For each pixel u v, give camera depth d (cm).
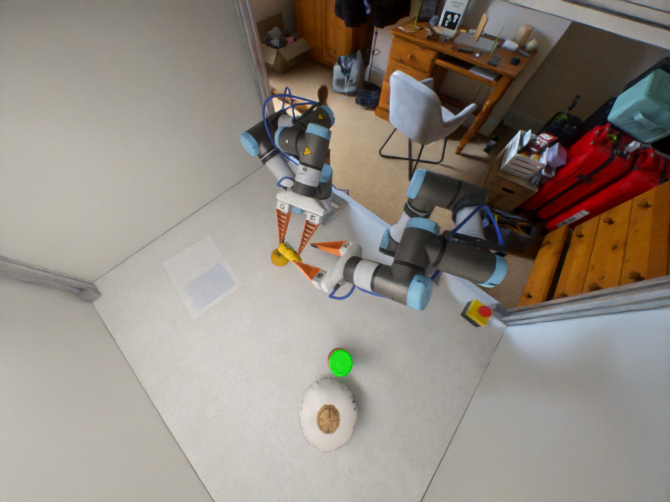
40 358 49.1
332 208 94.6
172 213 88.0
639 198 117.0
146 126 64.0
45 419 41.2
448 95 233.3
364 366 70.0
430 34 167.5
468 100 224.5
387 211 185.3
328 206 92.0
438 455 60.2
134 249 85.1
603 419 36.4
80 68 48.2
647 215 106.3
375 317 77.1
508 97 202.1
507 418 51.8
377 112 241.8
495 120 220.6
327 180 79.1
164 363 69.0
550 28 159.1
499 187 171.4
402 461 59.5
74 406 47.0
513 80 184.9
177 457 56.8
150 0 49.7
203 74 66.7
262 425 62.5
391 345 73.0
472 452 53.4
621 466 30.9
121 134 60.8
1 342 45.3
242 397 65.4
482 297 81.5
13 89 43.3
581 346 48.5
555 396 45.9
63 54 45.3
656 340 37.6
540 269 145.9
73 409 46.4
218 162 89.6
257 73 75.7
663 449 28.7
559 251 142.3
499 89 162.8
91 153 58.4
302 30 276.1
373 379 68.4
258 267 84.7
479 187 47.7
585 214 145.0
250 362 69.8
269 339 73.0
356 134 230.7
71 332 61.0
